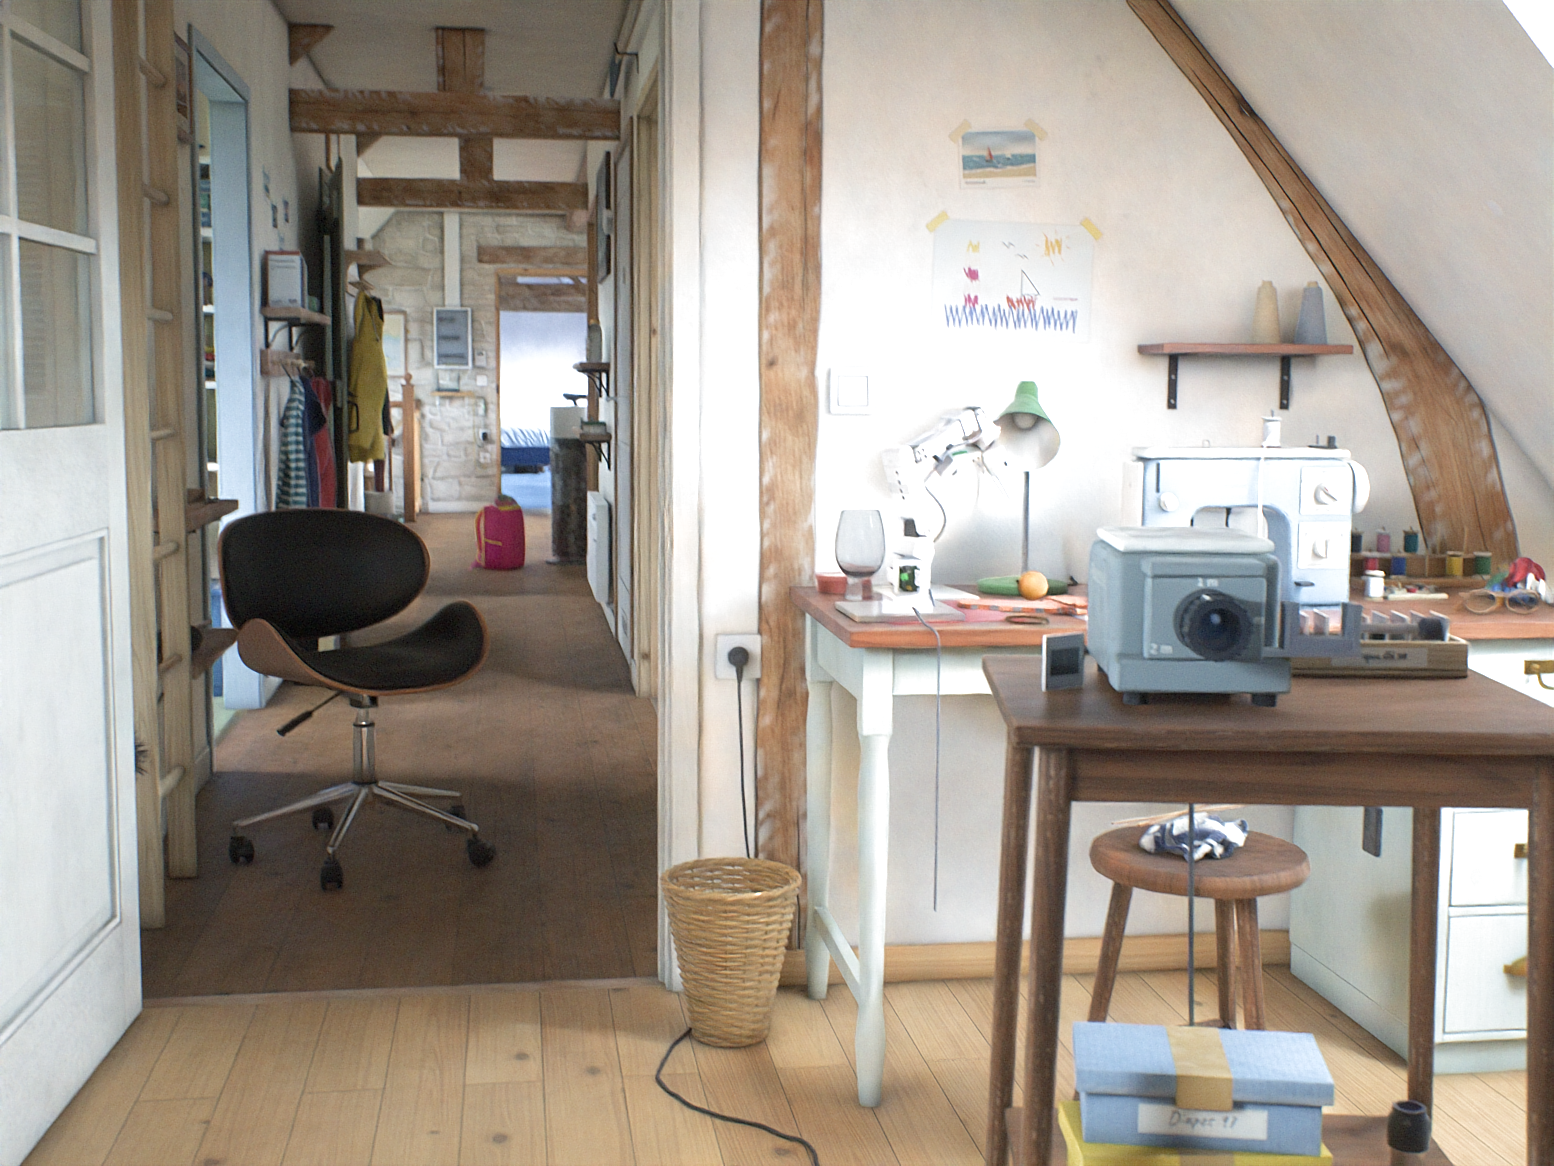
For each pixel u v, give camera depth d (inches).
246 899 150.74
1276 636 61.73
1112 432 129.75
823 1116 107.08
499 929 143.04
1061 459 129.39
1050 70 126.29
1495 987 113.58
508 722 229.56
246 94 227.59
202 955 136.04
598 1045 118.24
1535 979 57.86
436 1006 125.36
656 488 245.04
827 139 124.42
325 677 153.72
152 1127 104.77
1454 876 112.33
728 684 127.41
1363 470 116.98
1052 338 128.29
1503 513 134.82
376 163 454.28
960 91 125.48
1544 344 119.54
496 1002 126.26
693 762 127.05
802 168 124.20
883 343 126.52
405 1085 111.30
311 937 140.62
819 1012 124.76
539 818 179.39
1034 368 128.37
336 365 306.57
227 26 216.23
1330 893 127.28
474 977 131.51
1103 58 126.77
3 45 97.44
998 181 126.50
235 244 231.13
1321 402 131.93
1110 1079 61.50
